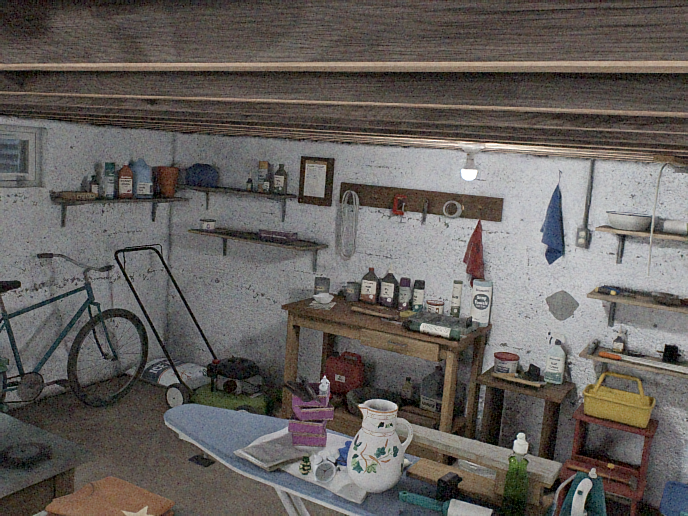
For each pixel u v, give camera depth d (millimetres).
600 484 1685
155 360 5174
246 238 4605
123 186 4676
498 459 1771
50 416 4303
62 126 4393
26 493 1864
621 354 3631
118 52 783
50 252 4453
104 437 4062
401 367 4416
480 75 984
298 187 4702
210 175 4883
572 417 3616
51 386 4593
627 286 3670
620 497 3786
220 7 702
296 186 4710
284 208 4771
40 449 1944
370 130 2444
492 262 4046
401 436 1916
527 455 1809
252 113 1688
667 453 3640
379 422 1747
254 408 4371
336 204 4556
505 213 3977
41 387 3992
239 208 4977
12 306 4266
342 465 1929
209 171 4883
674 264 3541
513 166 3930
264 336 4968
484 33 564
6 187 4163
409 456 2024
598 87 905
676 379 3592
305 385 2026
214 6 706
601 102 904
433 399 4122
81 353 4775
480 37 566
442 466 1938
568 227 3807
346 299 4426
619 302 3461
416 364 4355
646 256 3607
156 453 3906
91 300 4299
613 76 894
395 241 4358
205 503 3402
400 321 3955
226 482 3631
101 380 4962
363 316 4010
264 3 674
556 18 534
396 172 4309
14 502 1835
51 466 1879
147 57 761
